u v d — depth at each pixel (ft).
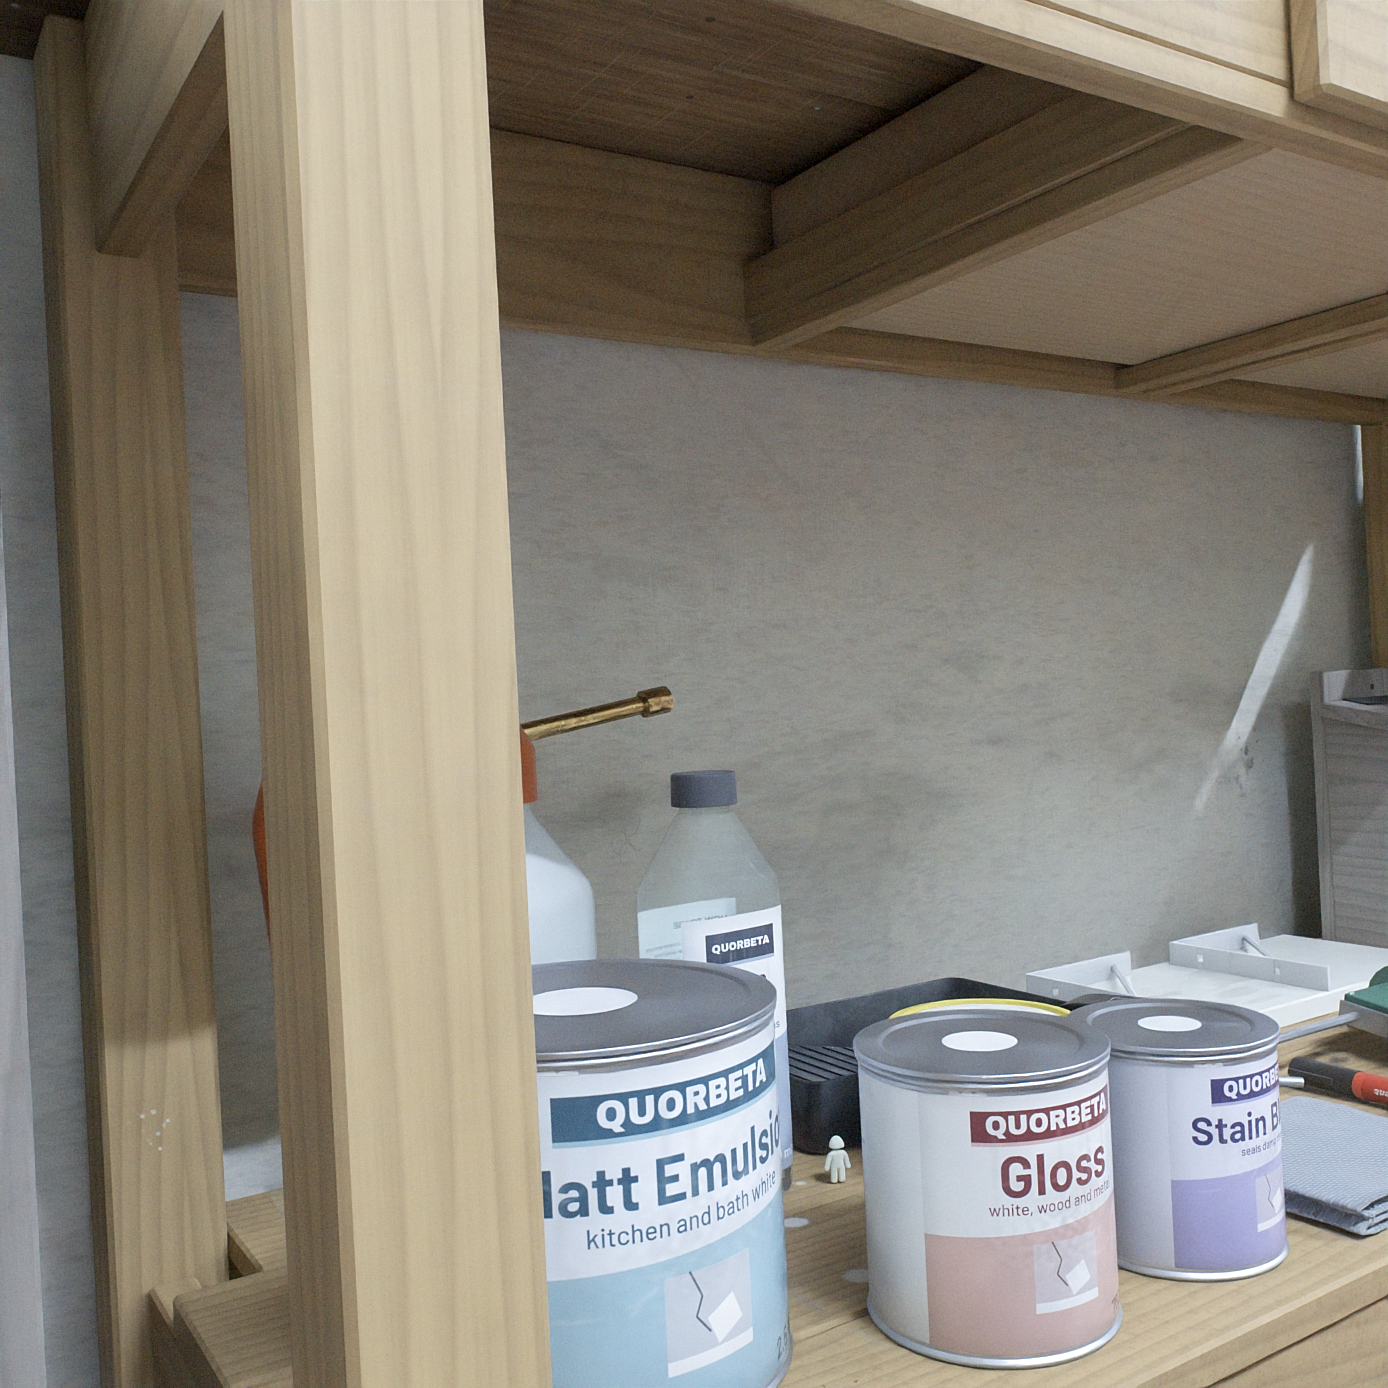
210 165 2.514
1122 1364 1.778
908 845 3.650
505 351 3.034
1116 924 4.088
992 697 3.834
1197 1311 1.914
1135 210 2.534
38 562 2.507
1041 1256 1.780
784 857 3.422
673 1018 1.756
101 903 2.290
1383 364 3.979
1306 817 4.633
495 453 1.259
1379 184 2.460
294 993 1.256
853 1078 2.649
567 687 3.098
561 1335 1.607
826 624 3.510
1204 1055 2.000
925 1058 1.883
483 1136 1.235
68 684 2.394
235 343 2.709
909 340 3.448
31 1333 1.505
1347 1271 2.015
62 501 2.359
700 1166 1.659
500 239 2.832
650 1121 1.626
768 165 3.119
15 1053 1.503
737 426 3.375
